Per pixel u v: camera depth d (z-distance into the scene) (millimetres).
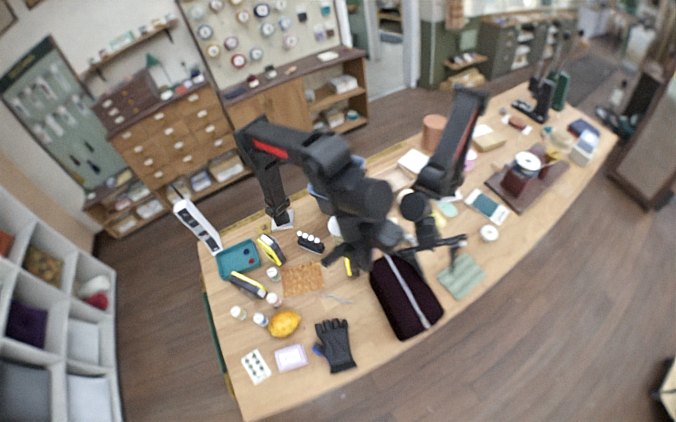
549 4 2288
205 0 1509
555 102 923
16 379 736
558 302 1060
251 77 1849
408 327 494
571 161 726
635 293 792
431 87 2769
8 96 1212
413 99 2762
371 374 1209
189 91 1671
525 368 927
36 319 1164
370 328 619
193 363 1466
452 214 763
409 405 1039
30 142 1567
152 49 1644
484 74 2723
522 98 1050
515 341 1046
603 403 555
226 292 795
